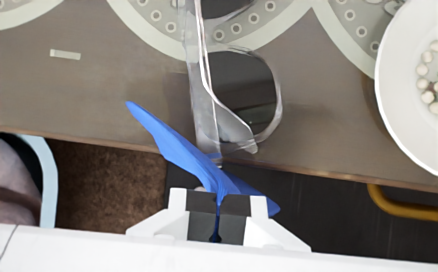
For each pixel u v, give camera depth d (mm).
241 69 471
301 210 1208
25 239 221
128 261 217
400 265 230
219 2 469
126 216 1219
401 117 460
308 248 247
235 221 264
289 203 1207
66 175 1216
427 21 464
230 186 299
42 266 211
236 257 224
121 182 1217
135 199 1218
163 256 221
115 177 1217
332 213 1208
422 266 231
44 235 224
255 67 471
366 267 226
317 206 1207
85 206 1218
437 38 469
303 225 1208
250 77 470
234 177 520
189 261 220
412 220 1209
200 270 217
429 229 1210
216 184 279
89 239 224
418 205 549
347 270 224
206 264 219
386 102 455
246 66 471
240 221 264
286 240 250
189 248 225
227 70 471
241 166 1205
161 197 1218
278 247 246
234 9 470
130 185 1217
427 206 550
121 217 1219
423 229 1210
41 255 215
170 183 1205
